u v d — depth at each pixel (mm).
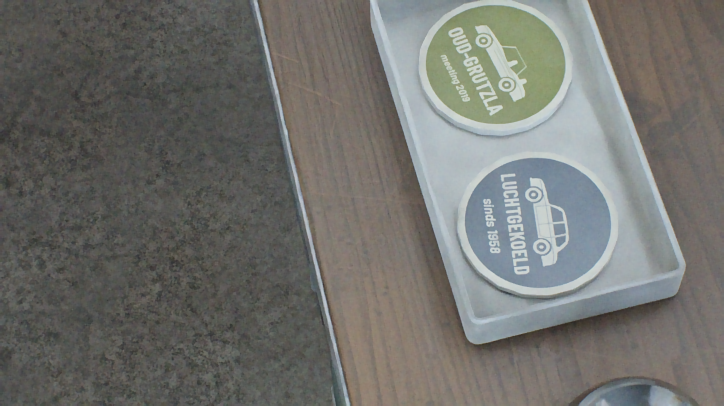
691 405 839
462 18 972
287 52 977
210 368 1916
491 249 912
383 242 924
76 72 2085
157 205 2004
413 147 924
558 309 880
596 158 939
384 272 917
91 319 1945
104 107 2063
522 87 952
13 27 2115
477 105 948
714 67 965
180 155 2032
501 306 903
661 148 944
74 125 2053
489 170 932
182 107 2060
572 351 895
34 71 2087
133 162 2030
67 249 1983
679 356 892
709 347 894
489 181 929
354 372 893
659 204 896
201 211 2000
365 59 974
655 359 892
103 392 1907
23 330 1941
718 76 963
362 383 890
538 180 929
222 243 1981
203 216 1997
